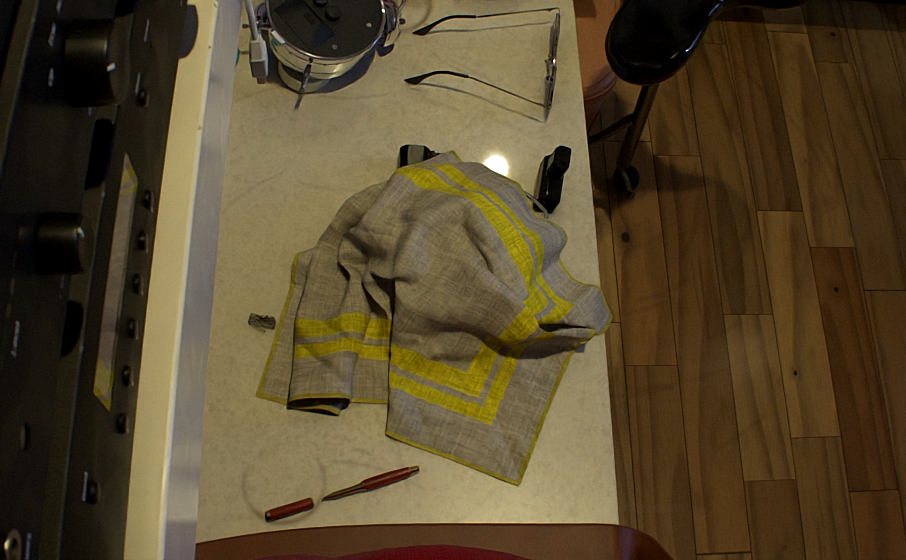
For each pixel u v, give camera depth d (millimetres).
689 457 1662
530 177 1005
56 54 304
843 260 1831
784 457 1669
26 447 281
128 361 385
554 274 944
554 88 1051
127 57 334
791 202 1877
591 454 891
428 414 896
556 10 1095
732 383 1720
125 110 378
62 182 313
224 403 893
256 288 941
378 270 901
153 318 426
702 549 1598
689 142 1920
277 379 903
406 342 903
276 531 847
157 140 430
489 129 1026
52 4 298
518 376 916
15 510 268
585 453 891
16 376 273
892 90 2005
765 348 1750
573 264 967
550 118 1035
